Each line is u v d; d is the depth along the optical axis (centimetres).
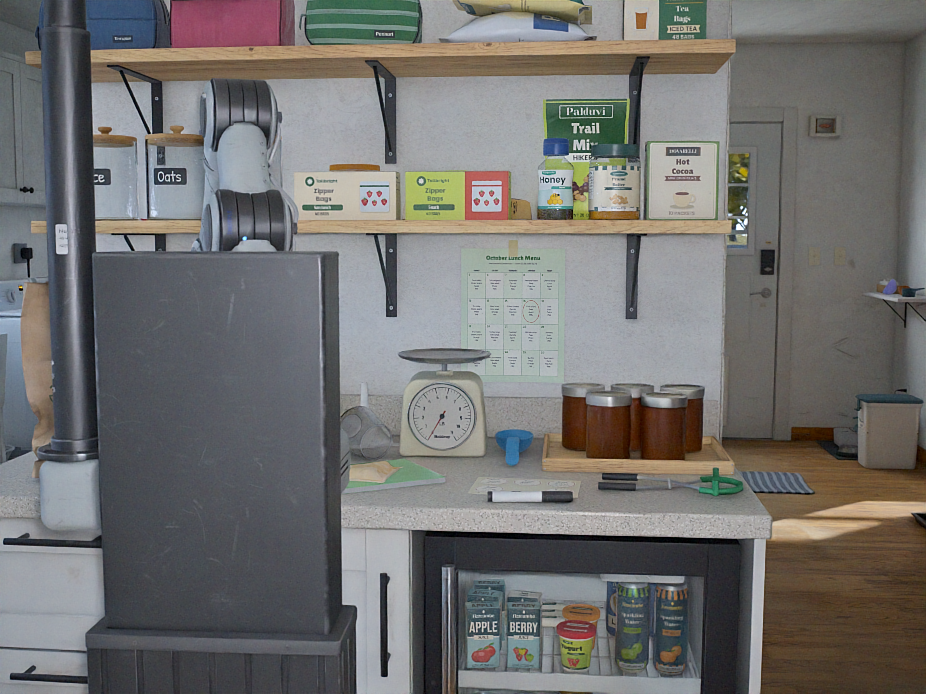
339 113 224.2
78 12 115.5
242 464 112.2
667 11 195.6
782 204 683.5
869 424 610.0
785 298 689.1
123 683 113.9
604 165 210.1
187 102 227.1
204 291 110.6
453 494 176.1
